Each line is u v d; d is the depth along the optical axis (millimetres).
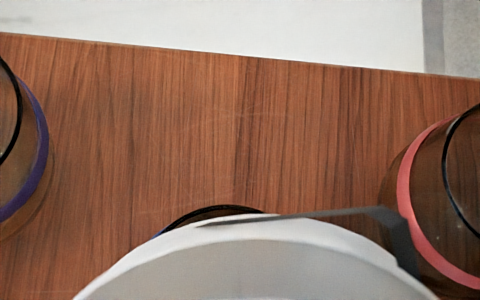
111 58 417
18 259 376
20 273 374
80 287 376
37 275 375
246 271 99
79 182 393
